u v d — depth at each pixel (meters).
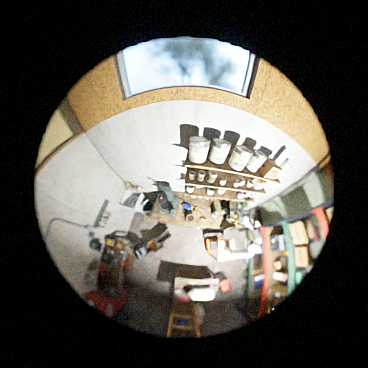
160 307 0.654
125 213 1.786
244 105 0.334
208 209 1.462
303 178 0.577
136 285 0.972
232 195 1.060
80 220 0.590
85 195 0.720
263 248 0.900
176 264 1.455
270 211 1.618
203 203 1.538
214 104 0.401
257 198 1.514
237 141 0.625
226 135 0.607
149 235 1.868
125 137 0.708
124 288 0.731
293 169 0.578
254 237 0.626
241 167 0.565
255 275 0.782
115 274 0.673
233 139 0.621
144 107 0.450
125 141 0.756
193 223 1.309
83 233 0.593
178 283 0.825
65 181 0.381
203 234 1.924
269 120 0.334
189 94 0.363
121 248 1.012
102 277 0.526
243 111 0.377
